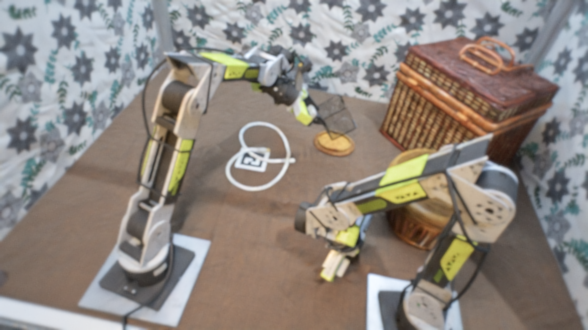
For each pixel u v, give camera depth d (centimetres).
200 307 74.7
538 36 114.4
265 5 122.7
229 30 130.7
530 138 115.0
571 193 92.4
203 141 112.4
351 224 62.4
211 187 99.0
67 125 95.0
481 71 98.1
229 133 116.6
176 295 74.9
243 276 80.8
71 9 88.7
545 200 102.0
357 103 137.5
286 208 96.4
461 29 117.4
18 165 81.8
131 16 114.3
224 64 66.4
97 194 93.2
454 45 109.2
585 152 90.3
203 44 136.1
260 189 99.8
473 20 115.0
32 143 84.5
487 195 45.8
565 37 107.0
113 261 78.9
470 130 94.6
